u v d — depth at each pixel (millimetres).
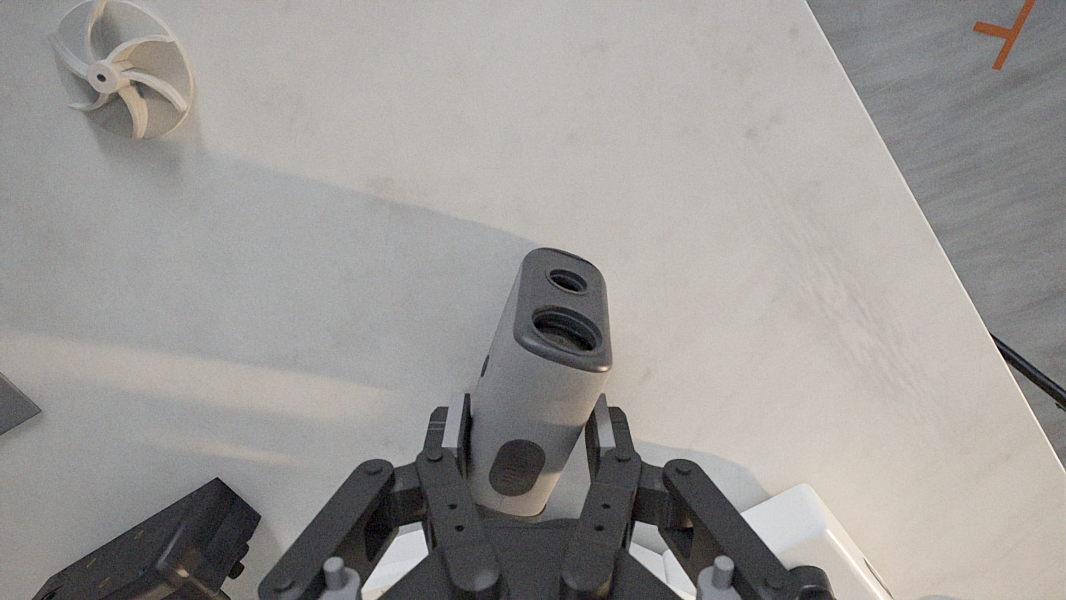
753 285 288
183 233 286
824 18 920
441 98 257
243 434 335
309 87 257
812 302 291
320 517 192
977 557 356
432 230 282
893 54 937
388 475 209
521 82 253
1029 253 1064
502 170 269
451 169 269
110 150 271
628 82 252
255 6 244
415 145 265
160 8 246
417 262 289
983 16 912
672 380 311
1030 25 915
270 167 272
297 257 290
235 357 314
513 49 248
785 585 171
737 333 299
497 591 164
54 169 275
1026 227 1045
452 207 277
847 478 334
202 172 274
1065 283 1086
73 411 332
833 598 297
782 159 263
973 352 299
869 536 351
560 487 344
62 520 367
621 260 285
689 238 279
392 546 347
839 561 310
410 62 251
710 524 191
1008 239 1055
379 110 260
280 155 269
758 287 288
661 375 310
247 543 370
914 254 279
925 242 276
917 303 289
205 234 286
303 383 320
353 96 258
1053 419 1207
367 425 330
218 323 306
